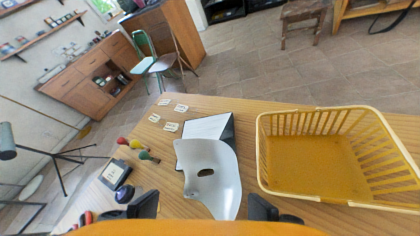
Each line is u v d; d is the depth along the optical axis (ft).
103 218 0.209
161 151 1.291
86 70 6.674
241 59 6.179
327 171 0.748
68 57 6.683
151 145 1.389
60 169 6.300
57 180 5.886
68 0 6.709
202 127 1.189
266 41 6.296
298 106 1.050
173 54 5.549
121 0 5.748
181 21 5.855
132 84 8.826
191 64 6.861
